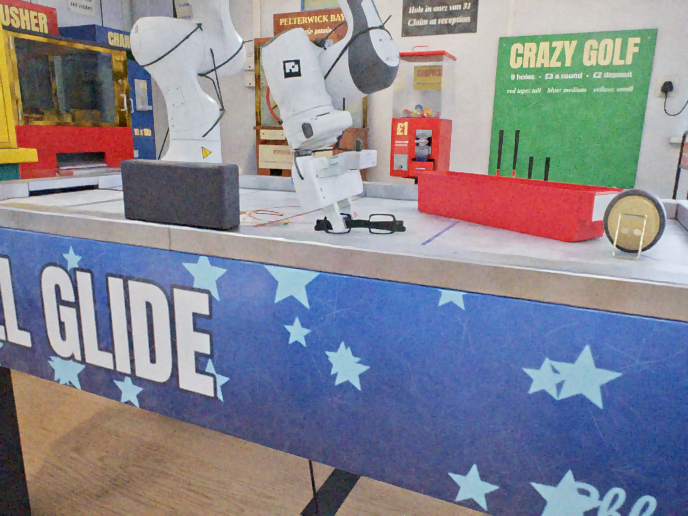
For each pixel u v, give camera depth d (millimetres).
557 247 785
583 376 527
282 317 668
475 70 2820
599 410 527
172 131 1141
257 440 730
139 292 766
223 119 3559
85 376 859
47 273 845
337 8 2797
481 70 2807
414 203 1245
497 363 561
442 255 568
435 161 2672
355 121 3127
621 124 2576
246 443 1592
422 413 612
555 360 535
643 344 497
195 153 1138
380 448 647
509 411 567
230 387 730
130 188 738
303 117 801
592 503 550
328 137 824
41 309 871
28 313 888
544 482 567
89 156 2822
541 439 559
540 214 857
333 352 646
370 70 802
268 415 712
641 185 2607
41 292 862
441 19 2835
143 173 722
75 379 872
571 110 2655
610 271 513
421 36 2901
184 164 691
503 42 2721
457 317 570
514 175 2725
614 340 507
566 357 530
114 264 776
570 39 2592
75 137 2678
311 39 2683
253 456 1529
